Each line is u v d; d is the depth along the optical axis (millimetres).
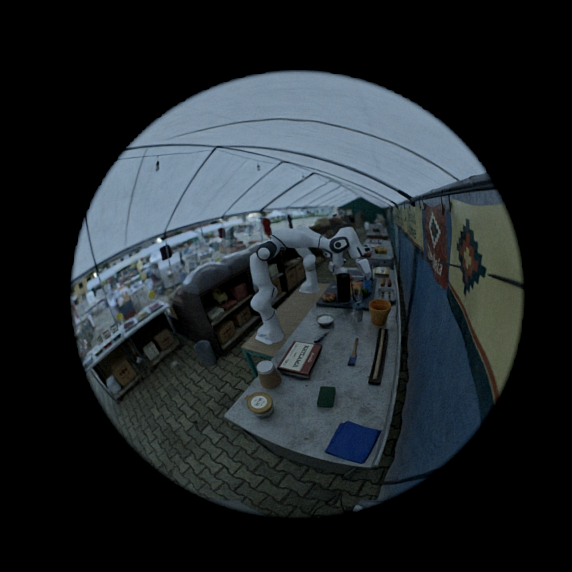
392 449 812
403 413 1026
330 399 624
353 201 14921
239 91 200
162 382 1695
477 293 275
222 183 2890
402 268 3284
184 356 2230
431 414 535
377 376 686
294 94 220
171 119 324
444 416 394
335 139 579
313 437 496
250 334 2631
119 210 1306
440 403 487
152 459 600
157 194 1818
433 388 662
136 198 1443
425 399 716
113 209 1174
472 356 254
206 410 1395
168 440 913
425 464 298
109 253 1843
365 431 466
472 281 304
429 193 639
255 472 794
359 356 855
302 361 836
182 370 1950
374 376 685
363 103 189
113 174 705
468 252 315
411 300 1646
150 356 1962
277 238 972
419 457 393
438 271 659
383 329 963
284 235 966
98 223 1056
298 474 781
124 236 1926
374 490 500
